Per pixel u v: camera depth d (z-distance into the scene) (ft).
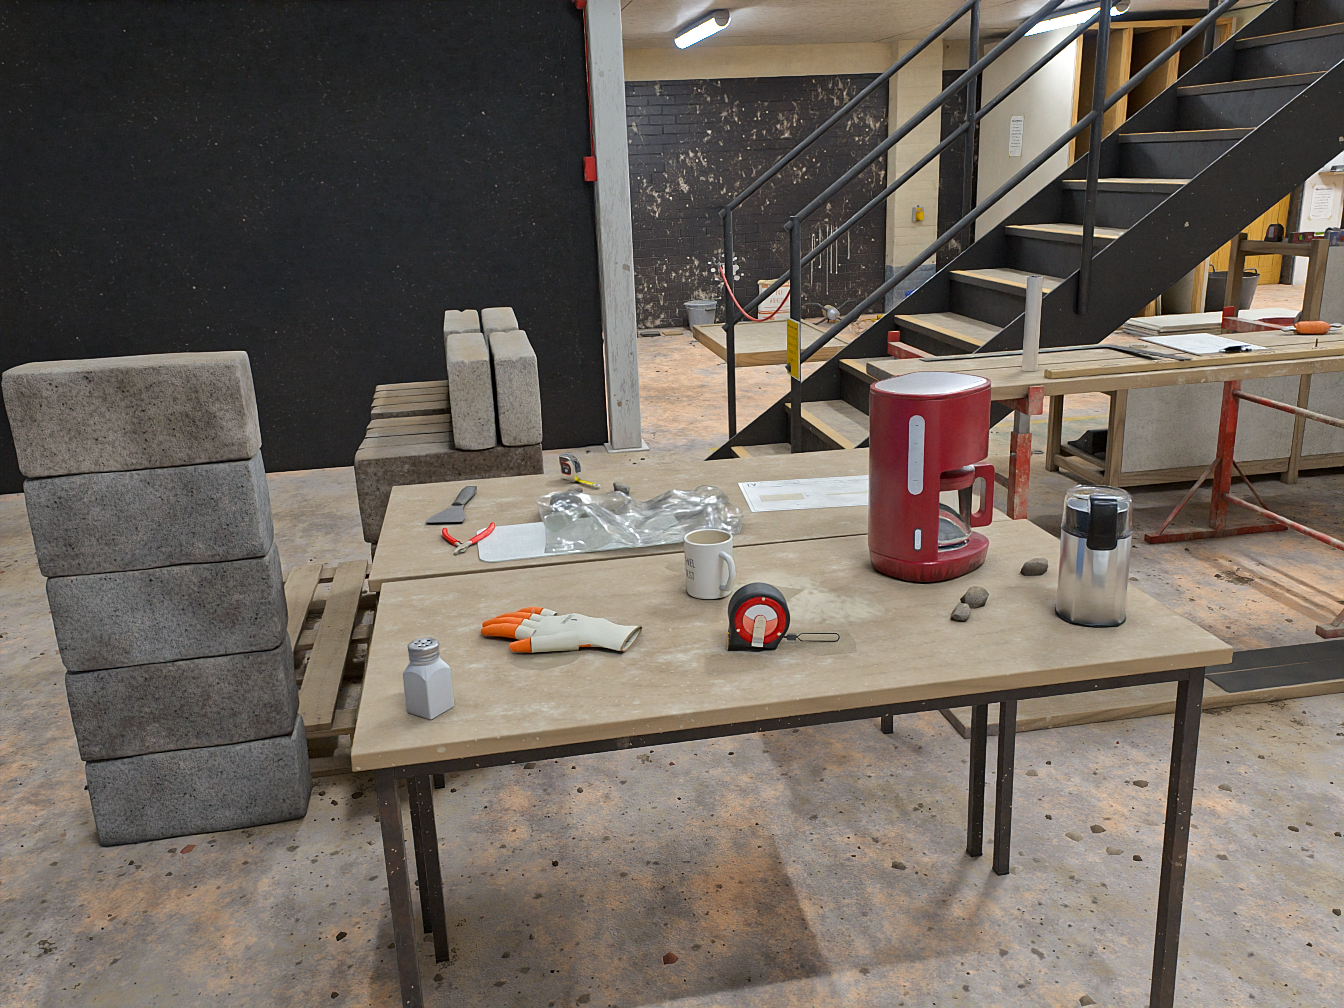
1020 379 9.694
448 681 4.850
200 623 7.976
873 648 5.304
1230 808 8.250
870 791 8.611
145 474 7.623
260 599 8.009
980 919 7.169
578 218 18.078
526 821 8.404
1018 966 6.759
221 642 8.042
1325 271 14.790
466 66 17.156
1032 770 8.783
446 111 17.280
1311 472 16.099
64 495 7.572
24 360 17.203
